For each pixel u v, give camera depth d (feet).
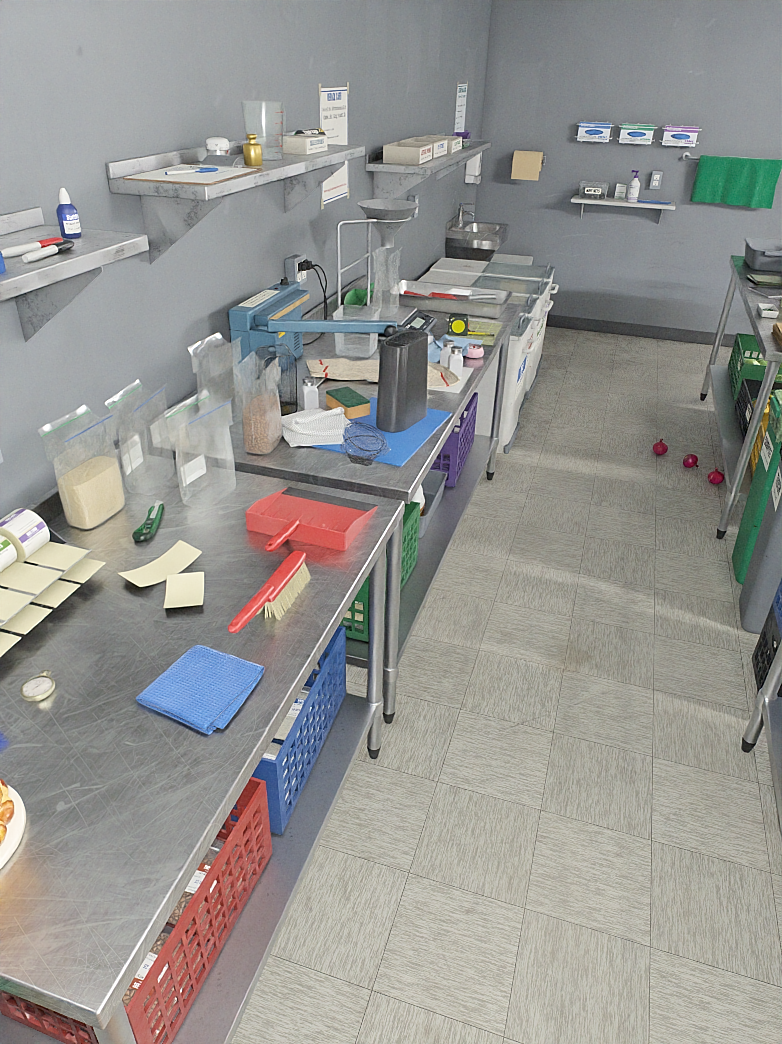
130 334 6.305
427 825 6.765
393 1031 5.320
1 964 2.868
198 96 6.626
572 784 7.190
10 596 4.544
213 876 4.620
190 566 5.137
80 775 3.628
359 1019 5.382
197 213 6.017
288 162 6.883
